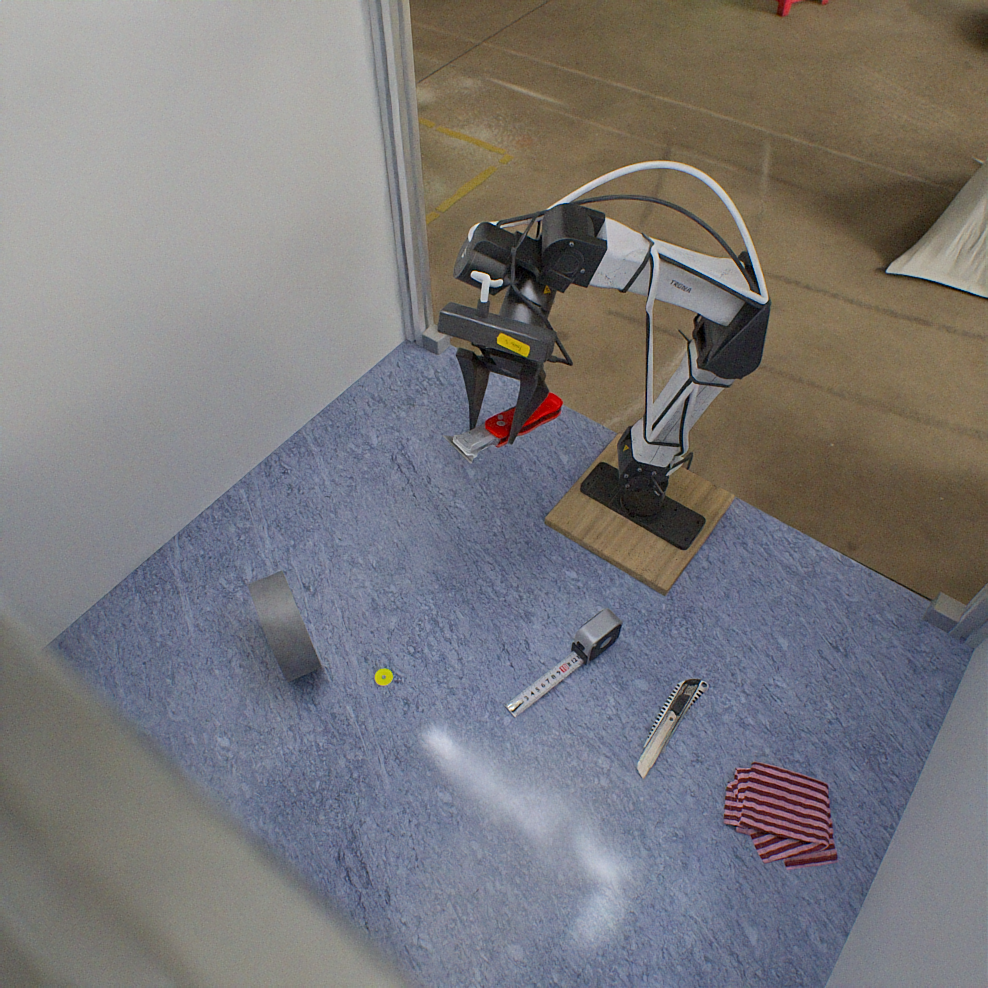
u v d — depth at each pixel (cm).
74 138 84.7
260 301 119.6
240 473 135.7
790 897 97.8
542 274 89.8
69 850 9.5
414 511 132.5
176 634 119.3
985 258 271.0
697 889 98.5
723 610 121.5
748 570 125.7
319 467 138.0
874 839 101.8
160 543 127.9
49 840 10.4
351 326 140.7
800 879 99.0
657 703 112.9
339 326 138.0
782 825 101.1
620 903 97.6
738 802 103.9
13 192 82.2
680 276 91.3
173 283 105.0
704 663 116.4
